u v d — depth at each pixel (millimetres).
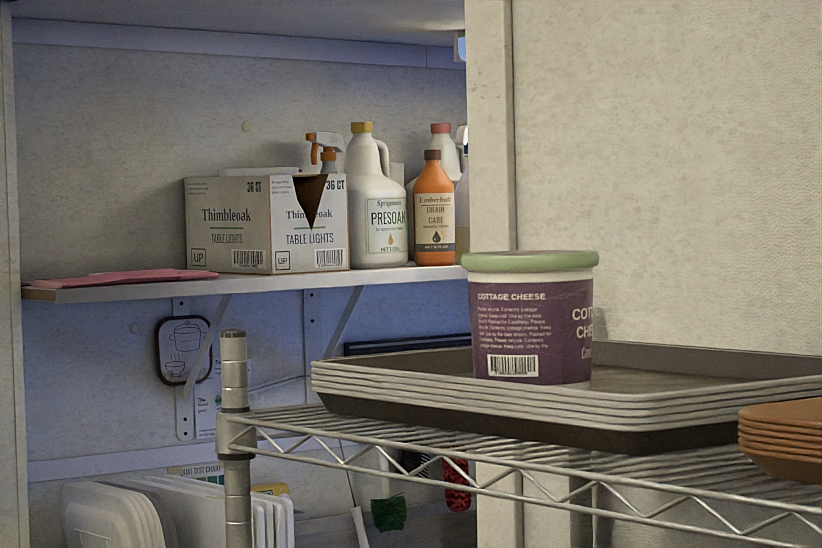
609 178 2194
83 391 4180
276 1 3738
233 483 1952
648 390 1834
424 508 4644
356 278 4087
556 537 2296
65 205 4146
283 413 1958
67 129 4145
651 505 2166
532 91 2291
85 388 4182
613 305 2199
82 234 4170
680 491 1438
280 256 4053
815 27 1947
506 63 2310
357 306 4564
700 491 1423
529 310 1754
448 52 4682
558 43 2251
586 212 2227
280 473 4458
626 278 2180
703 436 1625
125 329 4232
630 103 2161
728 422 1633
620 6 2167
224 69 4352
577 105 2230
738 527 2063
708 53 2064
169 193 4283
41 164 4114
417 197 4262
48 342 4132
